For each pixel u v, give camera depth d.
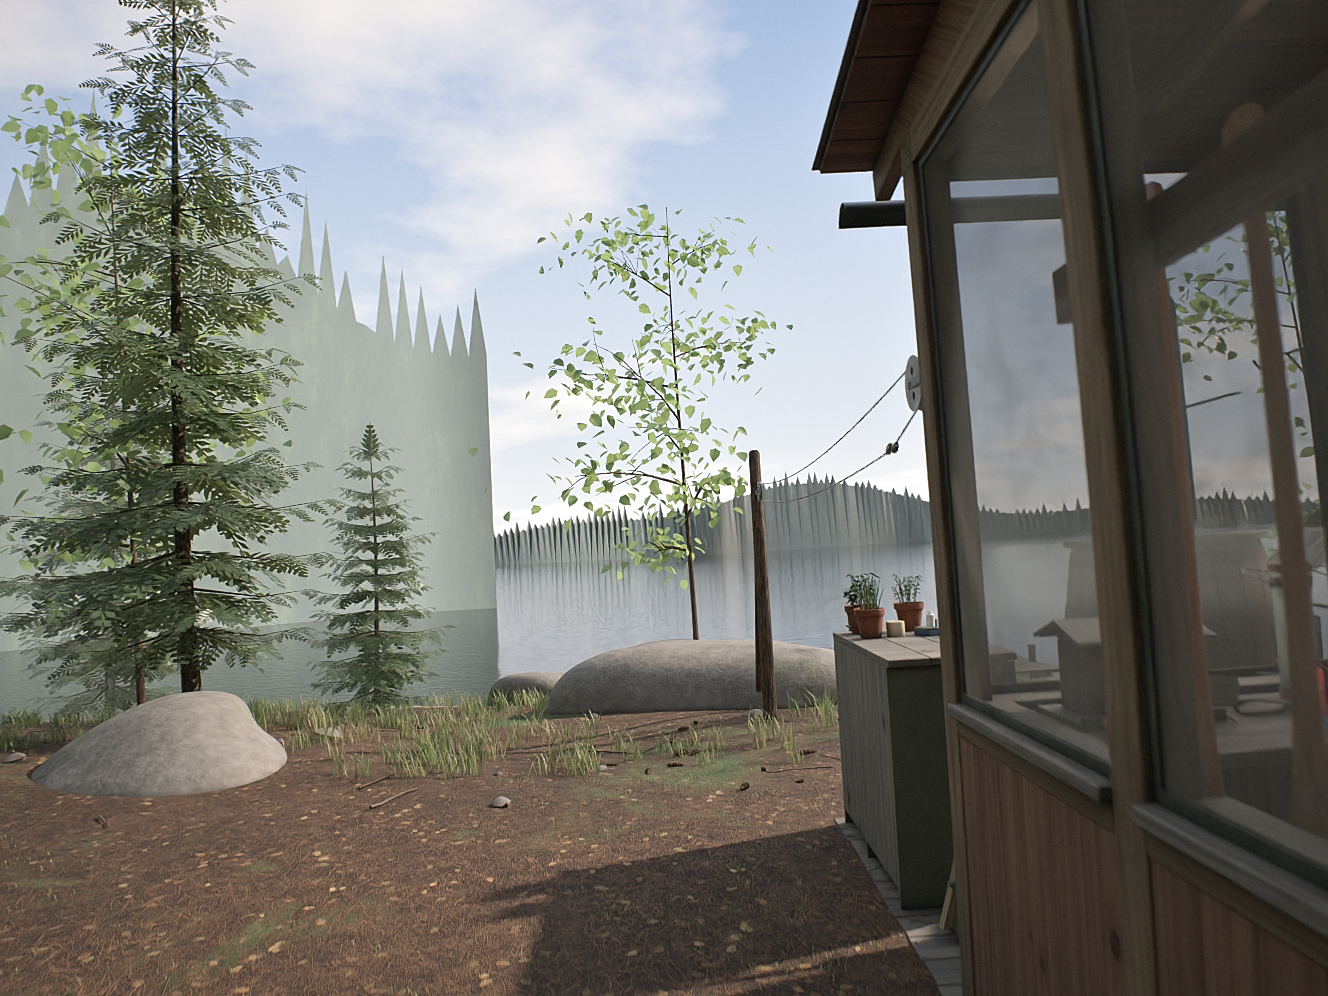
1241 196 0.991
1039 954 1.502
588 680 7.513
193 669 6.473
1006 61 1.577
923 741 2.635
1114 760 1.202
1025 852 1.550
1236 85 2.038
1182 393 2.269
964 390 1.955
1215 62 1.949
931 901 2.600
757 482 6.240
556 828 3.601
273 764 4.931
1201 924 1.009
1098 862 1.269
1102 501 1.202
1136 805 1.120
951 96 1.704
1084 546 2.331
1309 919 0.793
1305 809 1.019
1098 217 1.185
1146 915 1.128
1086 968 1.319
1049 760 1.379
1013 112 2.122
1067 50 1.215
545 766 4.728
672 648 7.704
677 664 7.456
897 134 2.106
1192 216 1.089
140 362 5.933
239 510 6.374
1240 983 0.935
